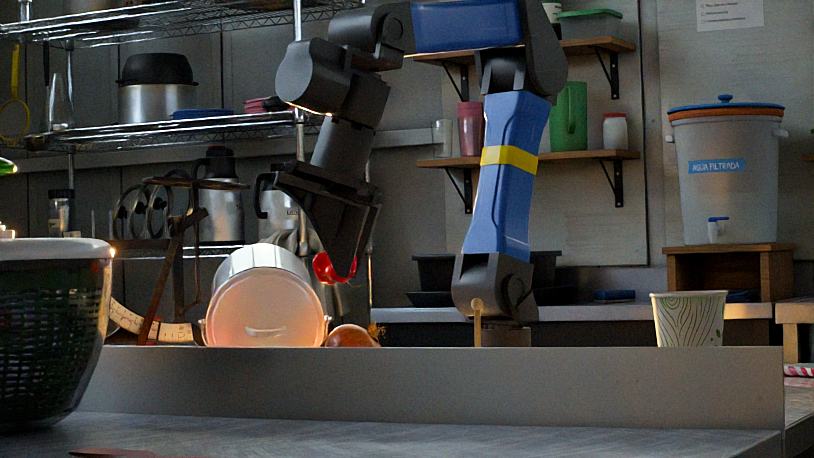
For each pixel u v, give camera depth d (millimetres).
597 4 4495
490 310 1712
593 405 1338
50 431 1402
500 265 1702
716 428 1287
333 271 1574
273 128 4726
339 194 1584
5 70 5637
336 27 1608
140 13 4818
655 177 4425
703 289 4240
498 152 1745
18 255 1322
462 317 4159
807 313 3677
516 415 1372
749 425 1274
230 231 4653
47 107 4824
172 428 1412
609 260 4475
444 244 4793
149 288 5317
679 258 4054
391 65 1585
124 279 5374
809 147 4204
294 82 1532
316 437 1316
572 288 4527
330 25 1617
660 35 4406
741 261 4190
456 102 4705
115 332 1959
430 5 1651
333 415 1459
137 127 4680
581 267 4583
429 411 1412
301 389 1475
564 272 4539
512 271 1717
